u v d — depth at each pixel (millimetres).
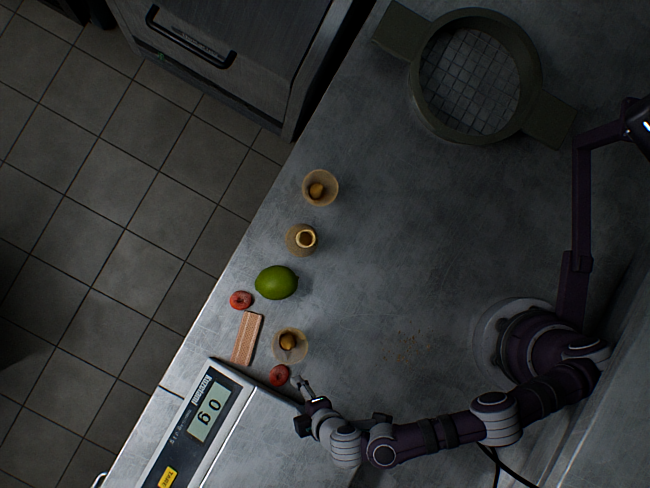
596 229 1189
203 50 1473
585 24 1188
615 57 1195
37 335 1922
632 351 629
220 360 1105
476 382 1160
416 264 1148
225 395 1048
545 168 1177
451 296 1155
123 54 1955
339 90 1132
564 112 1119
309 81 1326
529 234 1173
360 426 901
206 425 1046
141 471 1089
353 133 1135
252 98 1655
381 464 796
